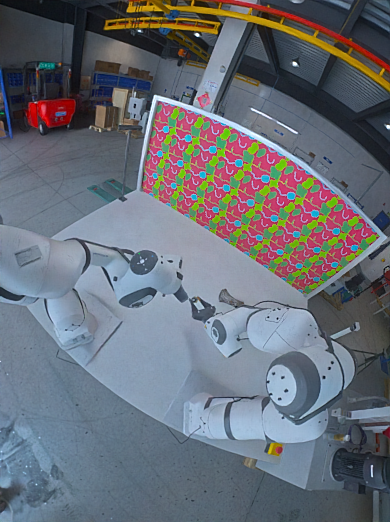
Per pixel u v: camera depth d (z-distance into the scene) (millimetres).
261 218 1198
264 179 1022
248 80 6485
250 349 933
